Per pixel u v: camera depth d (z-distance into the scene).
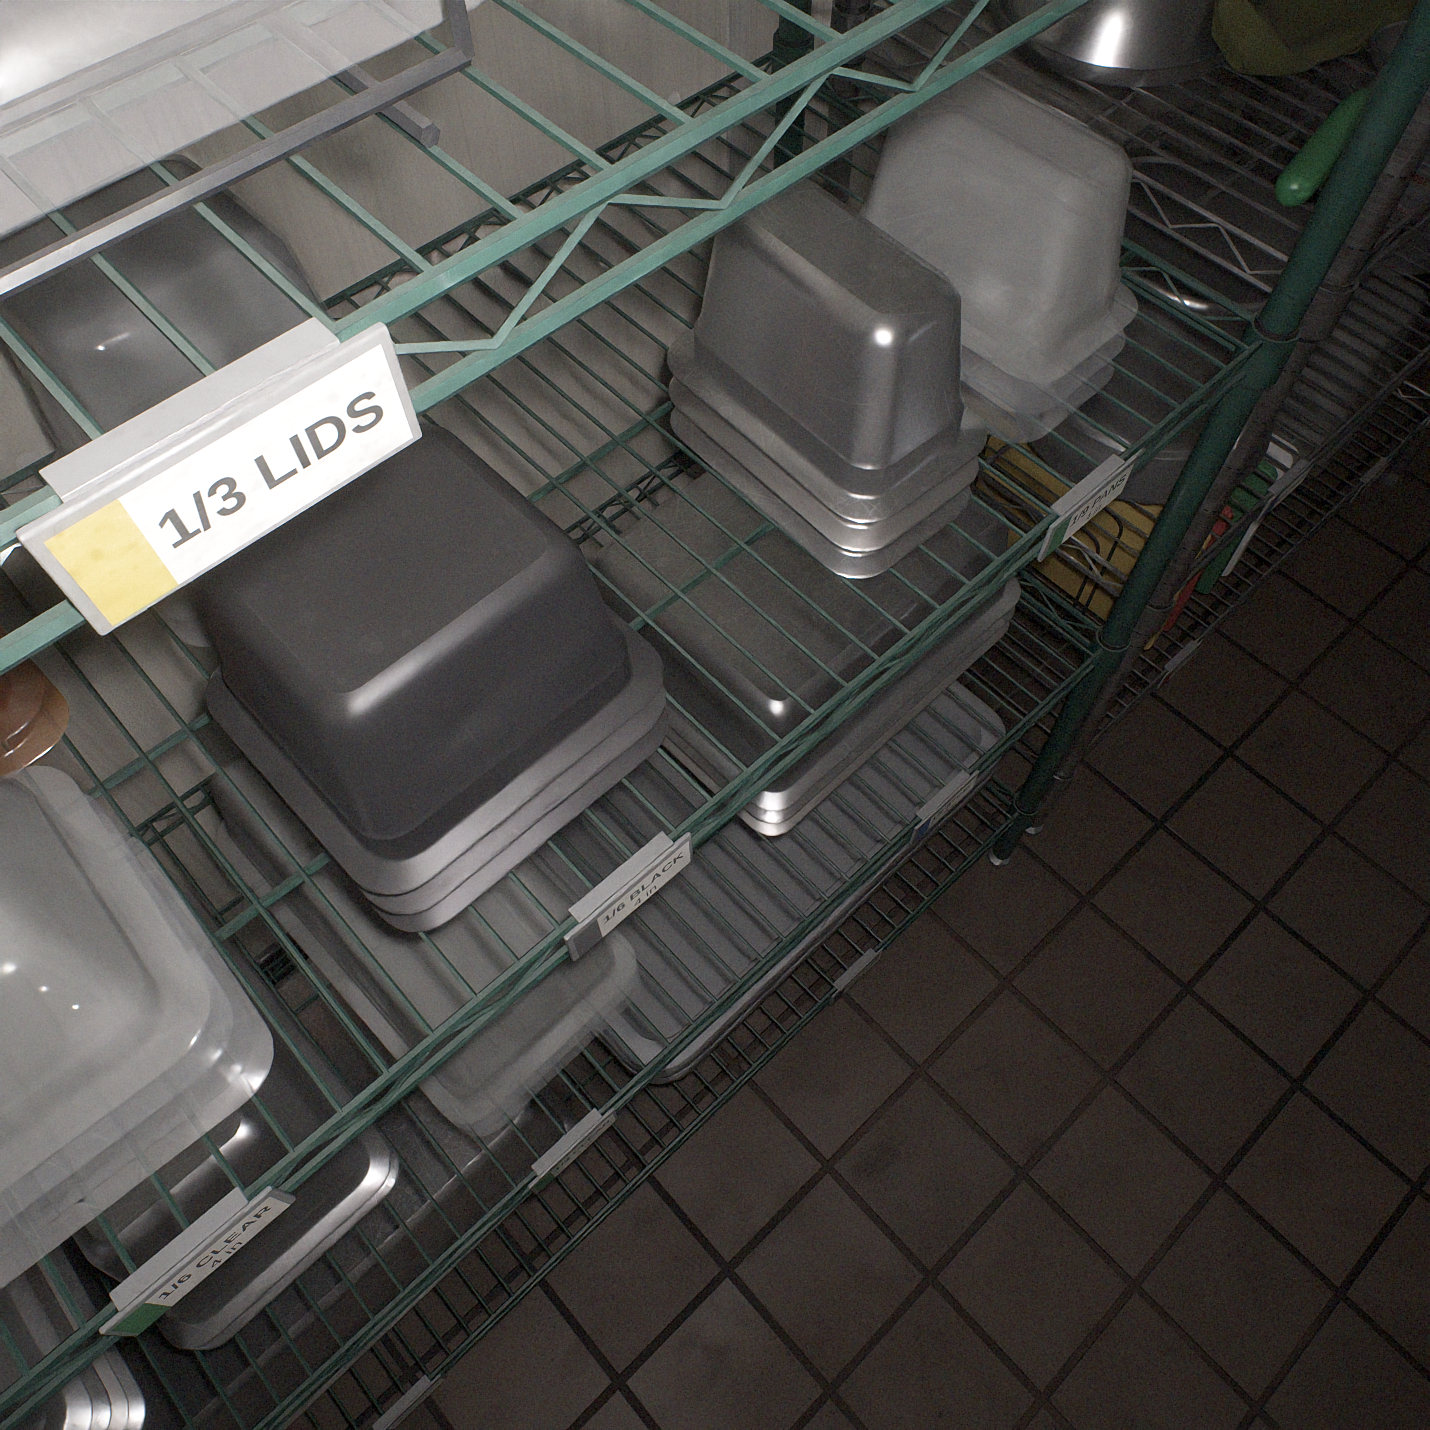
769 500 0.671
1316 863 1.505
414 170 0.782
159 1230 0.661
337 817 0.517
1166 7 0.848
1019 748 1.427
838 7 0.919
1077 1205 1.301
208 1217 0.483
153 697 0.931
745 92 0.271
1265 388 0.766
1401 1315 1.246
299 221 0.747
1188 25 0.858
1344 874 1.497
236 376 0.225
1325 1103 1.355
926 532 0.659
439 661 0.449
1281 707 1.621
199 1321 0.759
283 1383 1.014
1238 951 1.446
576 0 0.785
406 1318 1.248
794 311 0.567
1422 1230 1.288
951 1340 1.235
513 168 0.839
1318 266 0.688
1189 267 0.994
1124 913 1.472
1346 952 1.446
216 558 0.241
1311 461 1.162
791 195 0.580
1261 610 1.702
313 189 0.740
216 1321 0.761
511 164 0.836
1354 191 0.644
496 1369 1.223
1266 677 1.645
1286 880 1.497
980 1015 1.408
